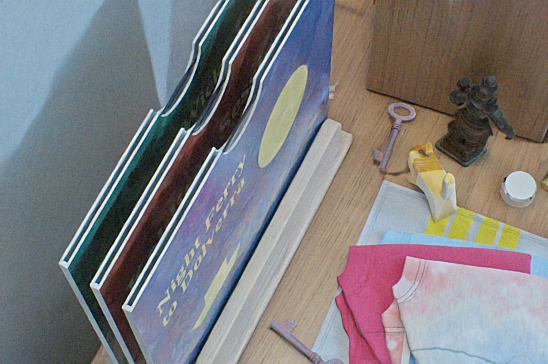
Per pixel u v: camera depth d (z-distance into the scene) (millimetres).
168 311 790
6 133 827
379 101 1143
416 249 1046
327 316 1042
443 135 1125
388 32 1036
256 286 982
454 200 1064
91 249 744
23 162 878
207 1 1143
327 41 920
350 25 1183
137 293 716
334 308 1045
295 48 824
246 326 1021
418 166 1064
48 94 871
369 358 1013
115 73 988
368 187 1101
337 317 1041
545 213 1086
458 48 1018
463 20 976
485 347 998
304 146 1014
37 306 1038
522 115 1081
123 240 731
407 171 1108
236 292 965
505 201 1090
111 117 1023
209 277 870
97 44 922
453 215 1086
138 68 1037
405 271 1025
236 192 837
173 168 753
